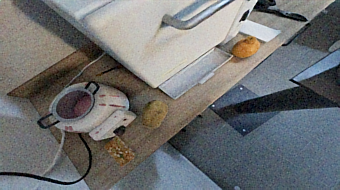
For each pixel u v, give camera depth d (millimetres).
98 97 255
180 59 251
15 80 364
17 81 369
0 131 272
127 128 324
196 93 335
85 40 405
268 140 981
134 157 291
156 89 358
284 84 1140
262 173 903
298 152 923
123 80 388
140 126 321
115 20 104
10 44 297
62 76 434
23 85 377
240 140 1009
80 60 433
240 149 984
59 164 291
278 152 940
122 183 359
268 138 986
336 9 1393
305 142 941
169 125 311
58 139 340
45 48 350
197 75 354
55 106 258
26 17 280
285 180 869
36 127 341
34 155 273
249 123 1040
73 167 306
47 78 407
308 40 1287
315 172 864
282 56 1257
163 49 183
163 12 128
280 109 613
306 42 1281
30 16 283
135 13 110
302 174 869
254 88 1166
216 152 1000
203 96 329
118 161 283
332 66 335
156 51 176
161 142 297
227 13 217
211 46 304
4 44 291
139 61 170
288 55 1251
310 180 850
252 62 348
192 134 1082
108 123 253
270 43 365
